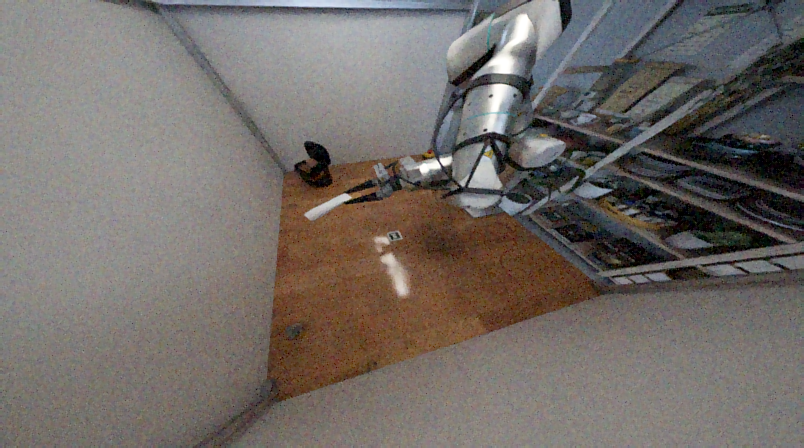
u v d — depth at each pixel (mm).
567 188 1306
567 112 1279
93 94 287
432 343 478
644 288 474
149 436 221
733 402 144
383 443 200
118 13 380
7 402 152
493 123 301
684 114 799
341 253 688
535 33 260
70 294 201
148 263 281
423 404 251
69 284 202
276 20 582
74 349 191
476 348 403
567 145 1278
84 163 249
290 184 1034
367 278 613
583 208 1623
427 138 1181
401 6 607
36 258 188
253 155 785
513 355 323
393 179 462
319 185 969
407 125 1055
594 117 1121
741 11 827
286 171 1105
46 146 221
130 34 391
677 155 859
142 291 262
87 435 182
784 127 814
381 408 269
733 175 733
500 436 169
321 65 712
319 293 578
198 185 431
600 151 1339
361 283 601
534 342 353
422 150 1268
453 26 704
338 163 1187
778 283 310
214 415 298
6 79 209
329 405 322
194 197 408
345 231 769
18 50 225
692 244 885
